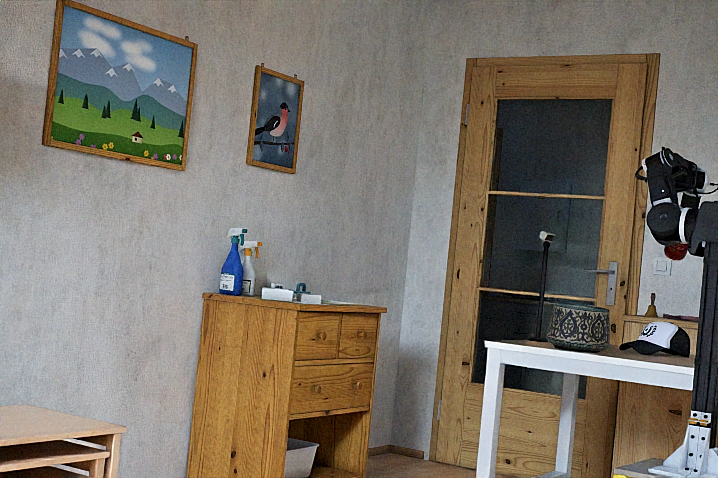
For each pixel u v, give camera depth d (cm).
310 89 481.5
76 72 362.7
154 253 403.2
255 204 453.3
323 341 418.6
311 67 480.9
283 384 402.8
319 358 417.1
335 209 505.4
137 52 386.3
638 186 502.5
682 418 443.0
